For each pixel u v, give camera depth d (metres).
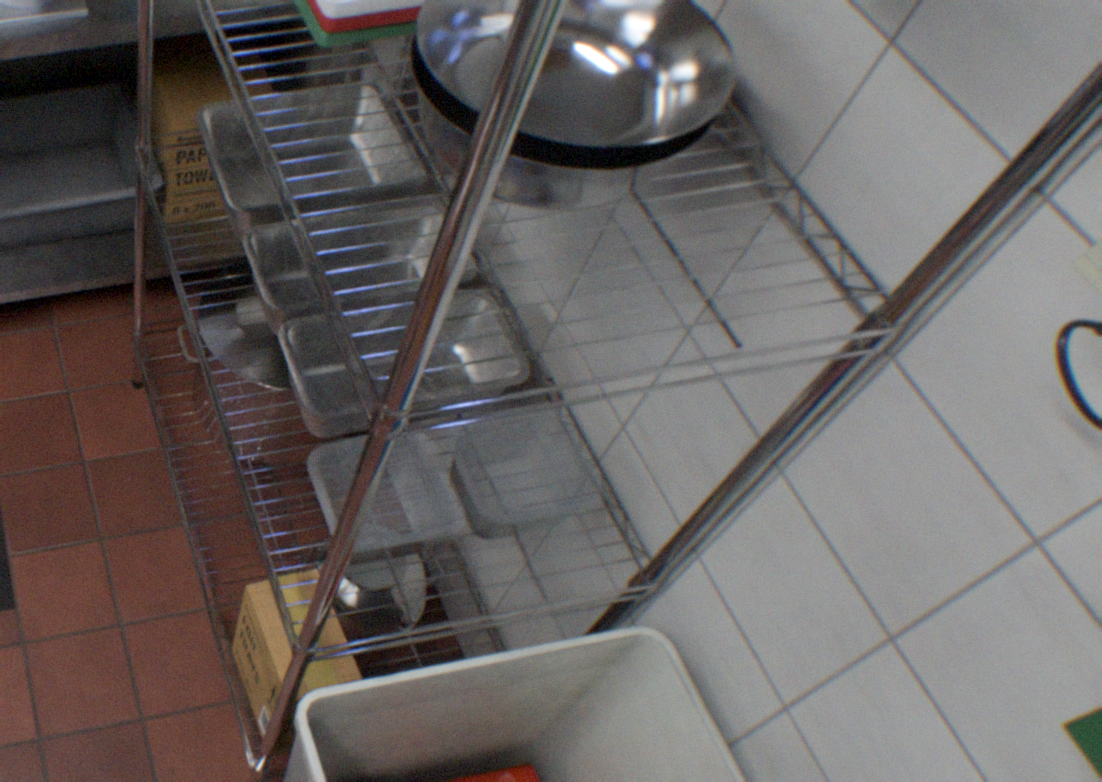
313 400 1.560
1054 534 0.864
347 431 1.510
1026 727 0.918
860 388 1.031
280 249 1.653
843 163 1.005
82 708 2.054
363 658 2.098
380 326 1.549
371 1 1.145
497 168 0.684
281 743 1.749
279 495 2.310
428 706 1.442
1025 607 0.900
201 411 2.141
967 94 0.872
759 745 1.268
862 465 1.044
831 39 0.994
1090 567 0.839
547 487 1.660
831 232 1.018
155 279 2.668
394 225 1.661
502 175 0.964
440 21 1.039
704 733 1.308
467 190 0.702
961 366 0.920
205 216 2.498
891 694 1.058
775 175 1.091
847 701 1.117
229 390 1.985
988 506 0.918
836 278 1.025
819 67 1.013
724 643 1.300
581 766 1.609
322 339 1.546
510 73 0.625
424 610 2.152
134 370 2.423
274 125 1.830
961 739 0.986
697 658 1.358
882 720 1.075
